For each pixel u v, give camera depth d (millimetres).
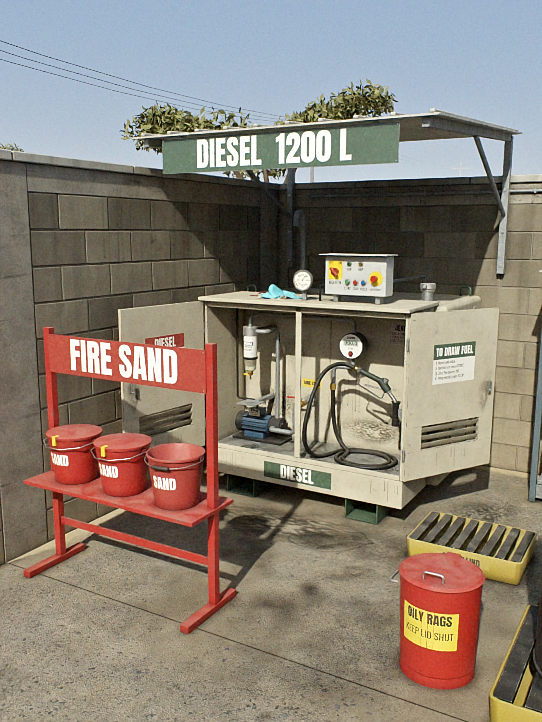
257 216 5774
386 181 5515
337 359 4861
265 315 4874
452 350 4242
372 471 4328
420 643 2809
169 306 4503
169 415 5009
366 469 4427
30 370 3882
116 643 3115
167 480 3223
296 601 3476
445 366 4234
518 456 5356
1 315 3680
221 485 5065
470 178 5215
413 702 2731
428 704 2720
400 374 4646
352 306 4168
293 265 6041
